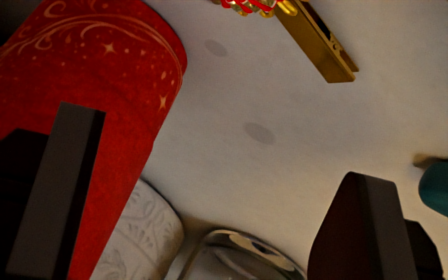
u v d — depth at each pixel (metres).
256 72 0.254
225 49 0.251
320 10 0.213
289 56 0.238
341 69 0.222
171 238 0.391
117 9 0.243
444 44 0.201
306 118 0.263
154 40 0.247
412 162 0.255
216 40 0.249
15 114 0.222
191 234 0.414
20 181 0.108
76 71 0.231
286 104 0.261
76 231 0.097
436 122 0.231
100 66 0.235
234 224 0.374
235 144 0.303
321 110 0.254
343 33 0.216
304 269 0.380
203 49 0.257
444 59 0.206
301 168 0.294
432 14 0.194
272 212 0.341
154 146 0.341
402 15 0.199
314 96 0.249
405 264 0.110
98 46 0.237
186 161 0.338
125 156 0.238
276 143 0.287
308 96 0.251
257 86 0.260
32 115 0.223
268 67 0.248
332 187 0.295
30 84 0.227
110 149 0.233
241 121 0.286
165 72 0.251
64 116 0.114
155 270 0.386
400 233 0.115
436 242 0.293
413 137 0.243
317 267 0.131
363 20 0.208
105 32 0.239
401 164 0.259
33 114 0.223
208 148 0.317
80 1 0.244
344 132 0.259
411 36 0.204
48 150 0.107
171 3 0.243
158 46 0.248
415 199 0.274
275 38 0.233
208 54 0.258
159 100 0.251
